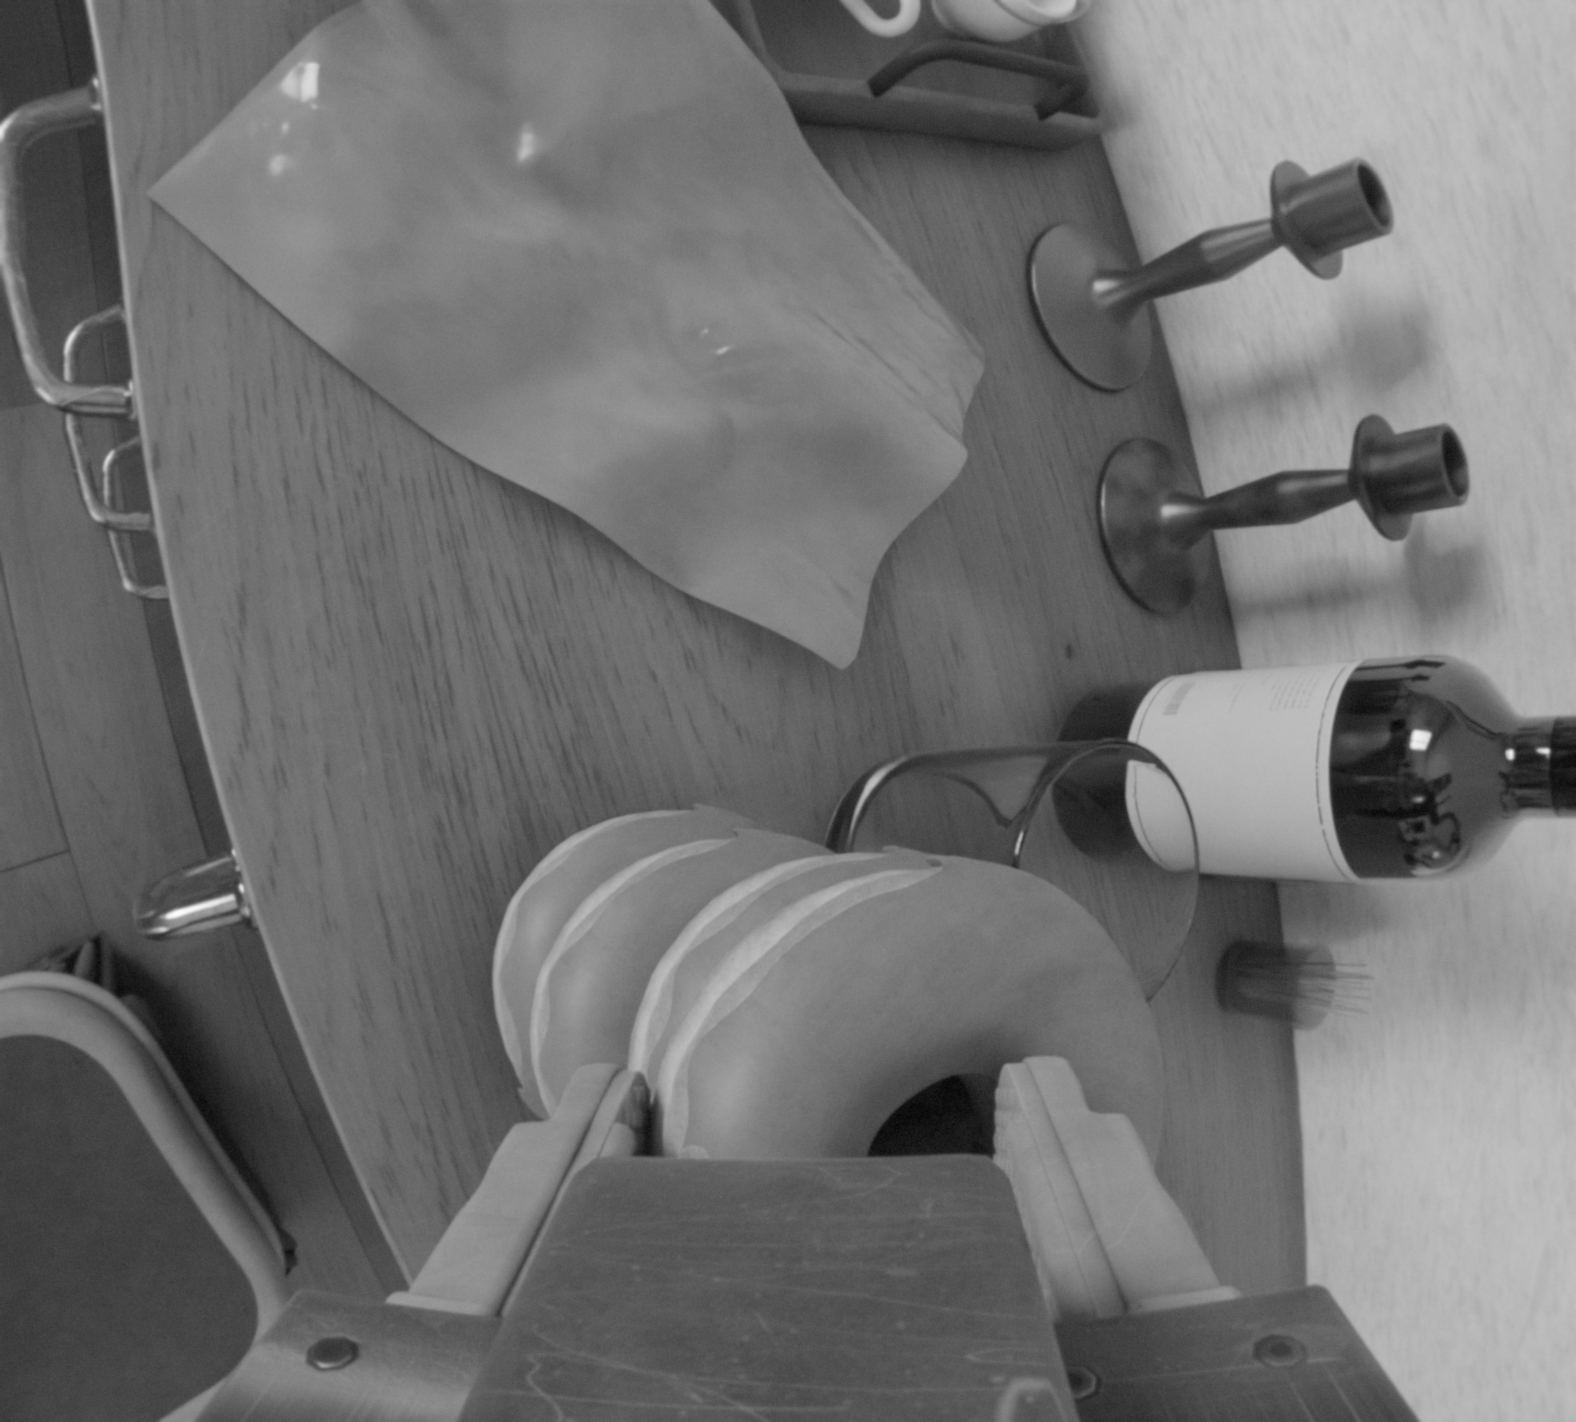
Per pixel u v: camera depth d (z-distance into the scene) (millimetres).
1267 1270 469
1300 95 349
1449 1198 411
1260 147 373
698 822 266
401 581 255
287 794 236
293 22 236
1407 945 416
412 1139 245
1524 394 316
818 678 326
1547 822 347
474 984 259
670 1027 177
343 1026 239
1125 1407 63
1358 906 435
